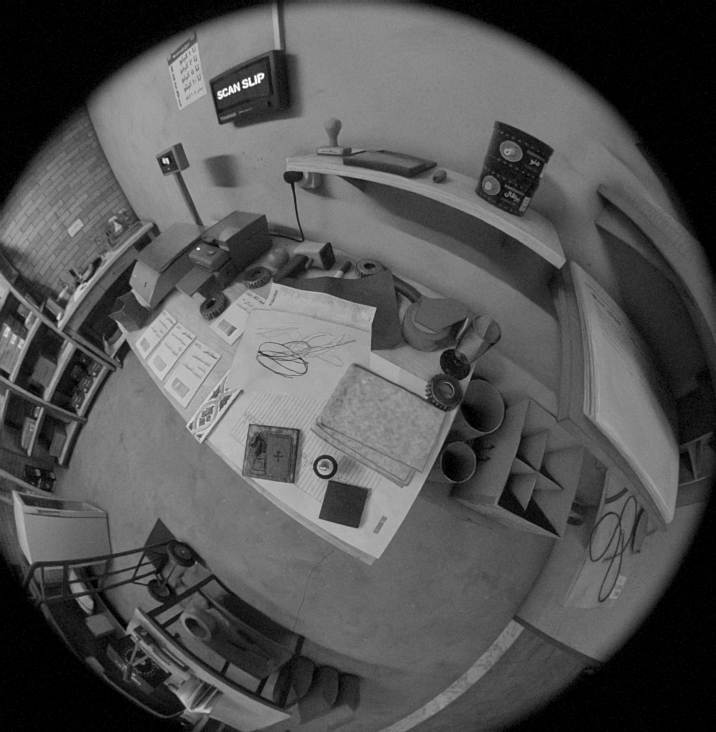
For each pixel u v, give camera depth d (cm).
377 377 42.2
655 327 13.6
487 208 19.1
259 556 96.1
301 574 92.8
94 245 88.7
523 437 67.8
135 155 43.6
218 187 56.4
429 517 104.8
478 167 22.7
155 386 136.3
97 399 131.5
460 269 44.0
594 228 15.7
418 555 96.2
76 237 66.7
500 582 82.0
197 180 55.6
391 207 40.4
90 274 83.1
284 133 31.4
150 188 69.5
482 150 19.5
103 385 137.1
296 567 94.5
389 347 45.5
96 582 58.2
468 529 100.0
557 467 55.1
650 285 11.0
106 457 111.6
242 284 55.3
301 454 38.3
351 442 38.0
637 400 12.5
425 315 43.5
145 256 51.7
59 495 85.5
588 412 13.5
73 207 46.7
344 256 58.7
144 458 114.7
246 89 17.1
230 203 62.4
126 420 125.0
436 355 45.9
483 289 44.2
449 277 47.8
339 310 50.4
